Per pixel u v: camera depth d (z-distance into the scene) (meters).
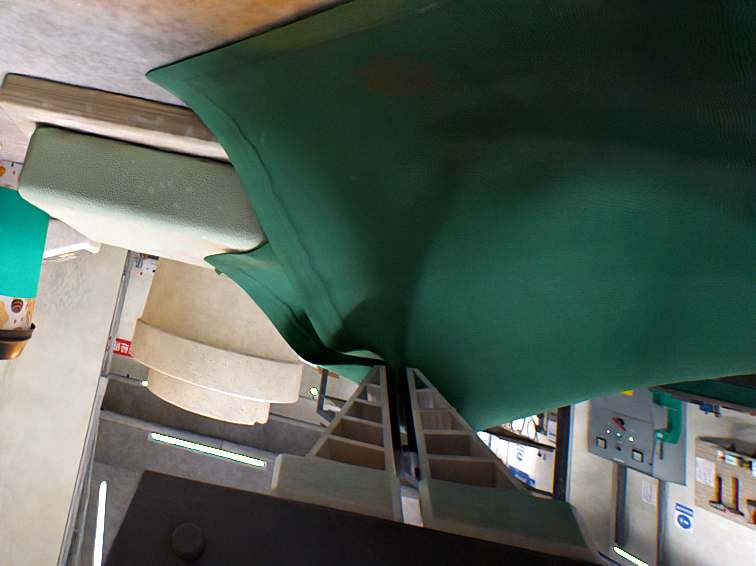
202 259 0.278
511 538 0.088
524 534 0.088
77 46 0.130
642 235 0.110
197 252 0.227
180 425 8.118
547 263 0.125
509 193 0.120
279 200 0.148
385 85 0.109
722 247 0.102
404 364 0.154
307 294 0.156
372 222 0.139
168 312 0.500
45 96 0.158
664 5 0.057
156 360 0.486
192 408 0.478
